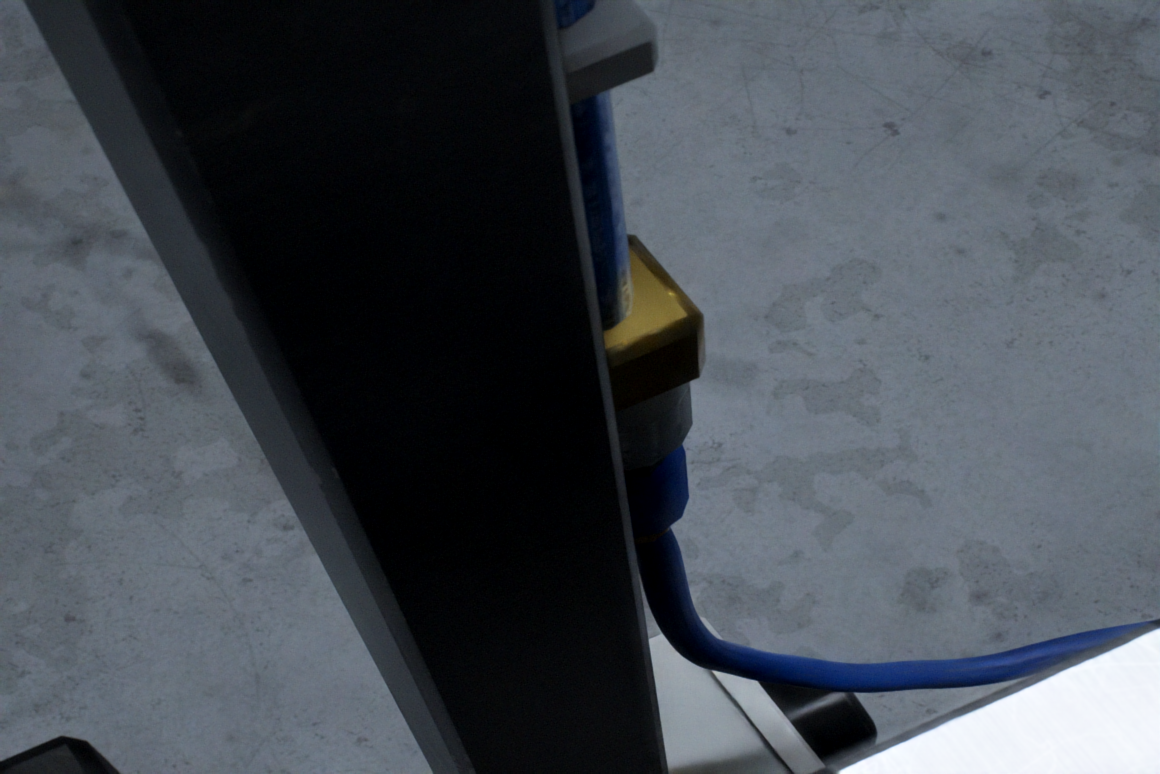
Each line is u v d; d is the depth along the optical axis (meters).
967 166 1.455
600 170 0.431
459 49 0.340
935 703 1.320
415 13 0.327
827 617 1.343
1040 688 0.401
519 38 0.344
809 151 1.464
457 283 0.403
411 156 0.360
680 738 0.849
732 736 0.848
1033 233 1.434
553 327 0.434
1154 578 1.344
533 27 0.343
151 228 0.428
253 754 1.326
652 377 0.505
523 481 0.494
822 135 1.468
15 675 1.350
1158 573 1.345
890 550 1.357
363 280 0.388
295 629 1.354
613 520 0.537
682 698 0.855
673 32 1.502
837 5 1.505
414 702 0.649
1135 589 1.341
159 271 1.450
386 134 0.352
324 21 0.320
